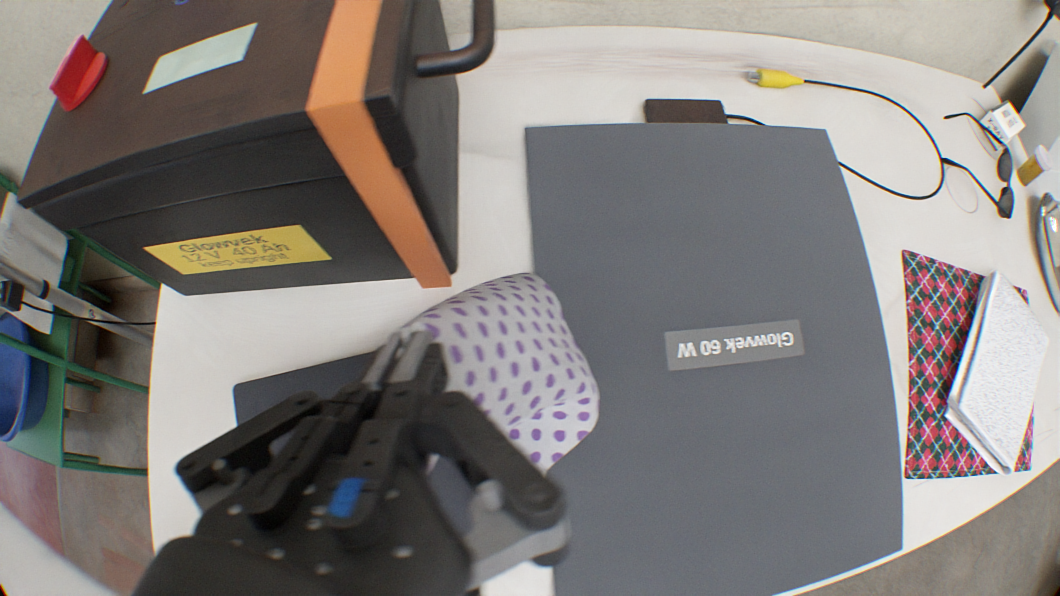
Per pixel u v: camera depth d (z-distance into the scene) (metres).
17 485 0.965
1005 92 0.543
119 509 0.984
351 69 0.199
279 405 0.155
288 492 0.111
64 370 0.710
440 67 0.244
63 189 0.203
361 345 0.401
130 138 0.198
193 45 0.218
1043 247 0.390
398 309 0.410
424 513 0.112
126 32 0.236
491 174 0.449
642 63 0.492
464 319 0.245
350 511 0.103
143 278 1.040
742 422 0.355
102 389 1.103
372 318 0.408
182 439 0.374
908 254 0.412
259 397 0.384
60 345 0.725
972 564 0.852
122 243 0.294
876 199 0.435
